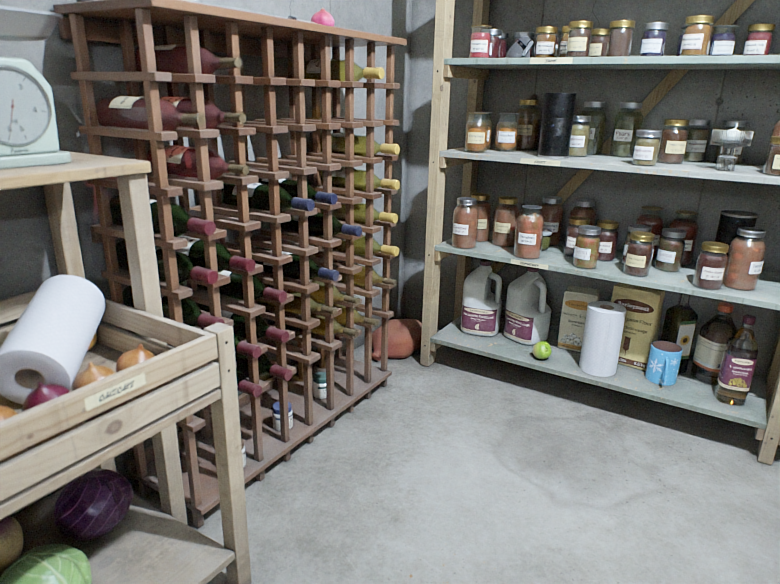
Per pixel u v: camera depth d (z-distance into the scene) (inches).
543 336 86.66
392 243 99.20
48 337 37.91
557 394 82.37
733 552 54.34
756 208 73.44
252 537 54.80
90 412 33.20
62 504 45.86
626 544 55.01
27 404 36.03
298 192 59.57
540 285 84.21
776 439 66.22
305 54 69.89
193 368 39.31
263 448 64.03
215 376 41.24
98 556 46.19
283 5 66.92
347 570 51.27
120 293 52.57
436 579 50.54
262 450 61.73
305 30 53.40
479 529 56.47
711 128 73.64
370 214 71.07
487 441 70.83
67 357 38.19
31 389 38.09
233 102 49.63
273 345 68.05
